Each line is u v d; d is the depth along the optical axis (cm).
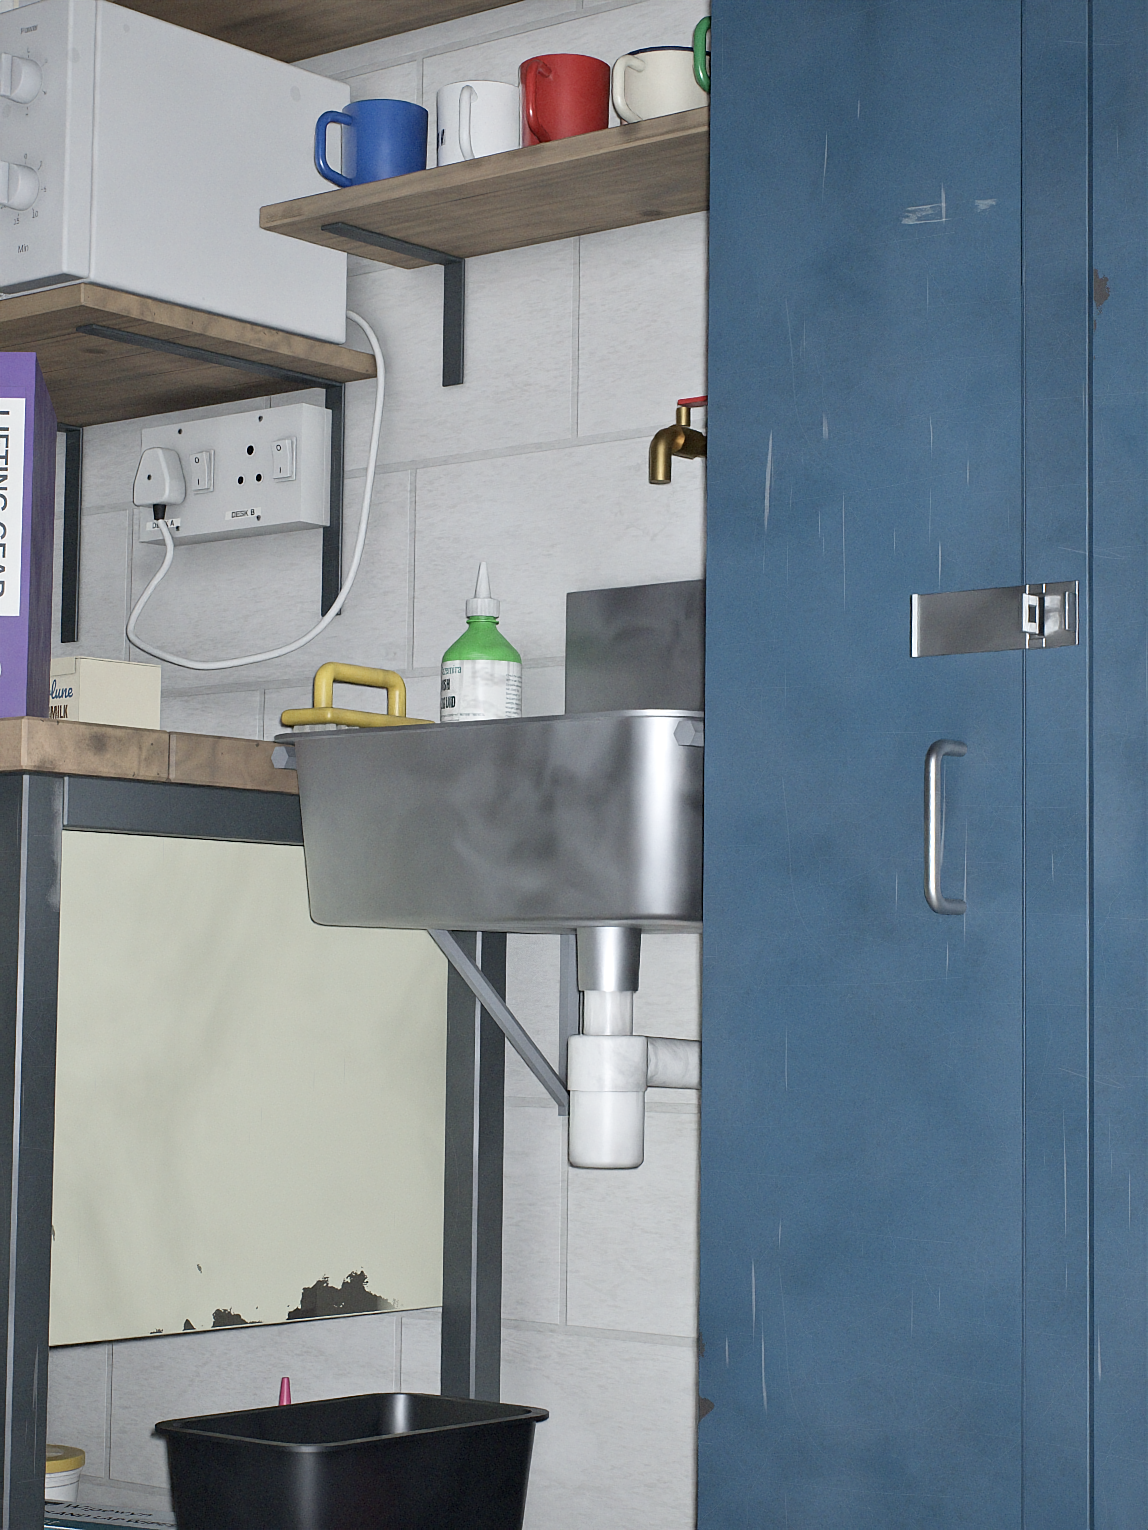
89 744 232.1
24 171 267.8
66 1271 235.9
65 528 320.1
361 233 275.7
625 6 275.8
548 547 277.2
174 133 276.5
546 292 279.6
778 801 200.7
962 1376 188.5
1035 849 187.8
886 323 197.8
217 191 280.3
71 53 267.5
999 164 193.0
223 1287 248.6
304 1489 225.2
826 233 201.6
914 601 193.7
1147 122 186.3
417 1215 266.8
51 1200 229.9
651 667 266.7
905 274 197.1
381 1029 264.3
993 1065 188.6
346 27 292.0
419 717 286.1
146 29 274.3
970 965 190.2
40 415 256.7
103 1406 307.6
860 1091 195.0
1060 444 188.6
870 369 198.4
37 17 270.5
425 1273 267.3
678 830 219.0
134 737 235.7
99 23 270.1
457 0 283.7
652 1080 244.0
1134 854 183.3
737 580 204.1
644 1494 262.6
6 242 271.1
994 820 189.8
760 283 204.7
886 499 196.8
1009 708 189.7
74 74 267.6
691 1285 260.9
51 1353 313.2
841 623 198.5
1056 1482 183.7
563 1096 268.1
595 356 275.2
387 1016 265.0
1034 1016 187.0
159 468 301.2
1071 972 185.5
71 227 266.6
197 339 276.6
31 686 253.0
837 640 198.6
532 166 254.8
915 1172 191.8
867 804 196.2
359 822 236.8
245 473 297.2
